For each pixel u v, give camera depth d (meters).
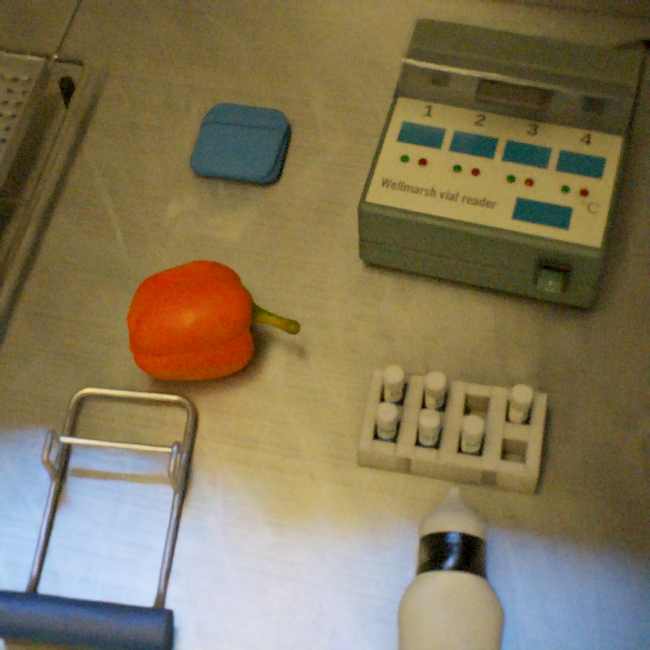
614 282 0.891
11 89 0.986
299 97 1.003
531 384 0.856
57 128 1.008
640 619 0.768
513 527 0.805
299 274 0.917
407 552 0.803
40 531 0.825
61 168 0.987
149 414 0.869
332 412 0.858
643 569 0.784
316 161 0.969
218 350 0.834
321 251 0.926
